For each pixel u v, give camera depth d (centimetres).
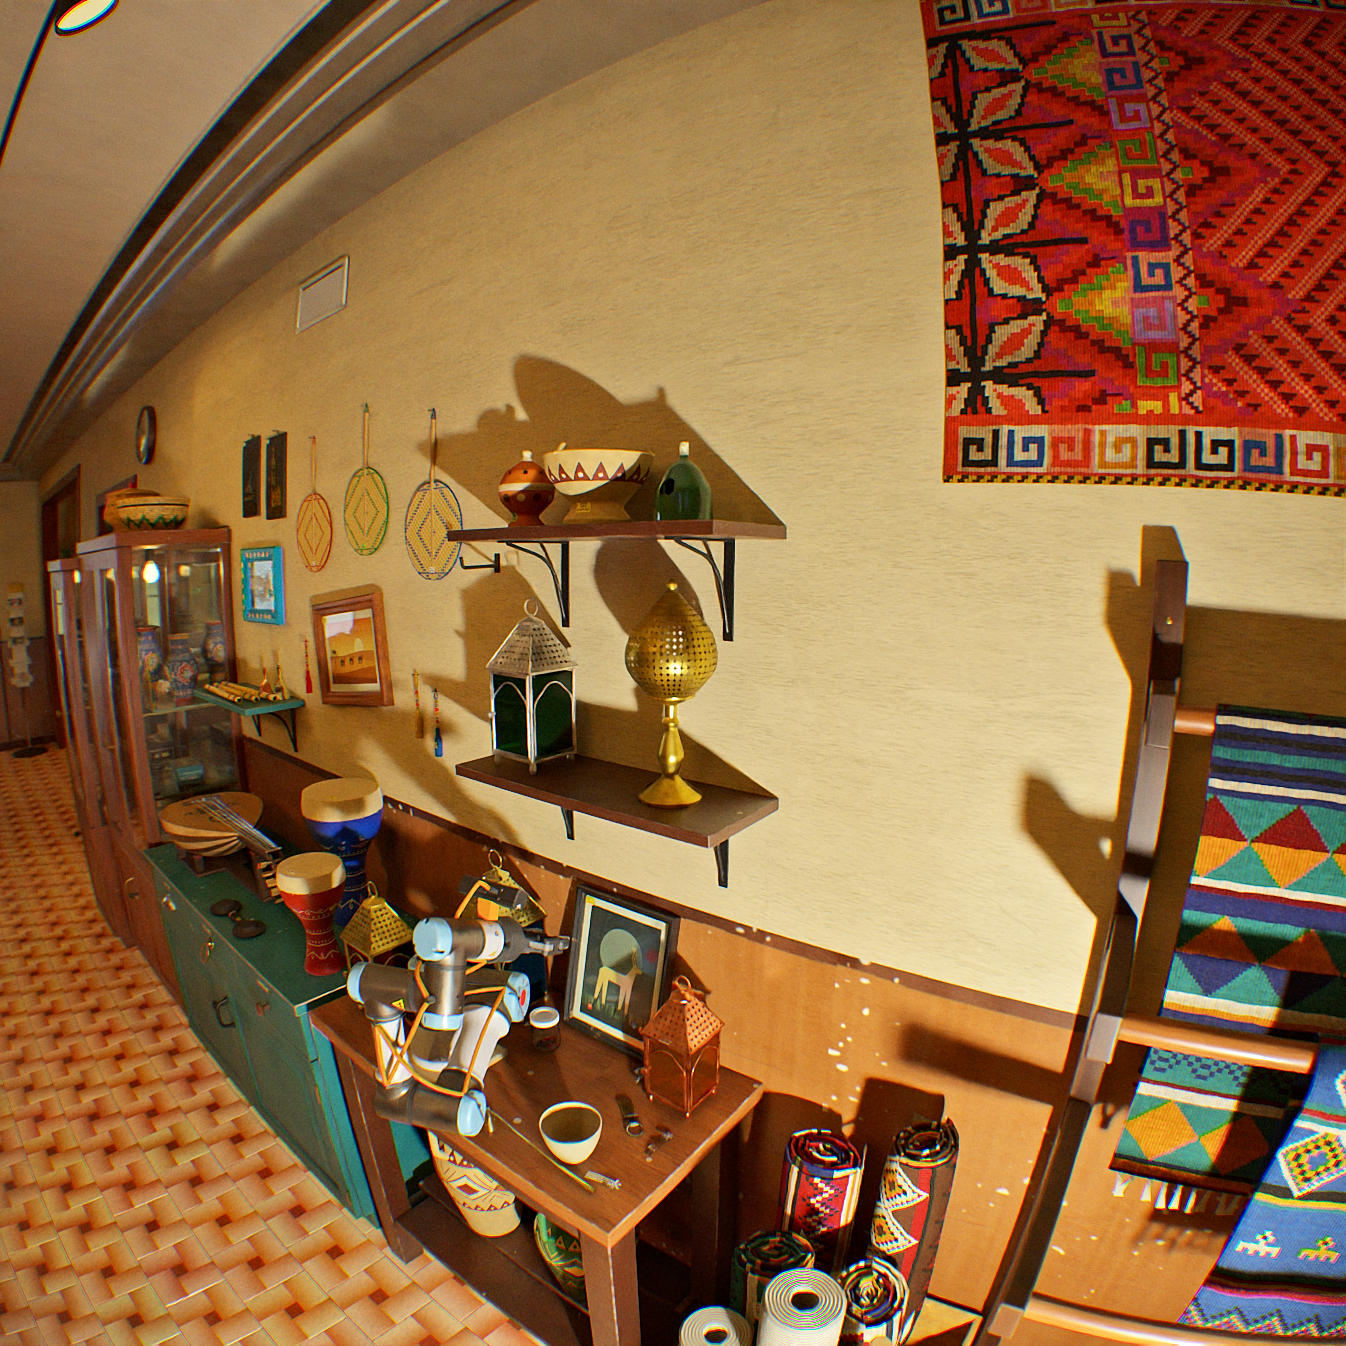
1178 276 72.1
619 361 123.1
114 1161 154.0
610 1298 96.4
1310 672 70.4
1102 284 77.8
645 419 121.4
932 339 92.3
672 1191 142.7
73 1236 119.7
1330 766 59.7
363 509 173.8
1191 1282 79.4
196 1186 155.5
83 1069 189.7
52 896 306.9
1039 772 91.7
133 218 168.6
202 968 188.2
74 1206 130.4
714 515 116.0
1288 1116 55.4
